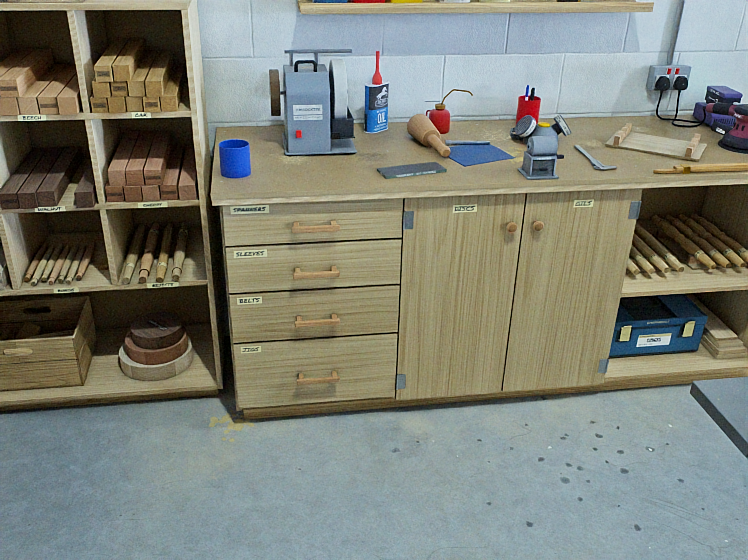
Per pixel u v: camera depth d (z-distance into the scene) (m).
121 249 2.502
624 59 2.768
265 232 2.200
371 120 2.593
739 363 2.783
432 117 2.604
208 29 2.498
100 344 2.854
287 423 2.582
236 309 2.306
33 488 2.287
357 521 2.193
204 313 2.988
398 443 2.500
